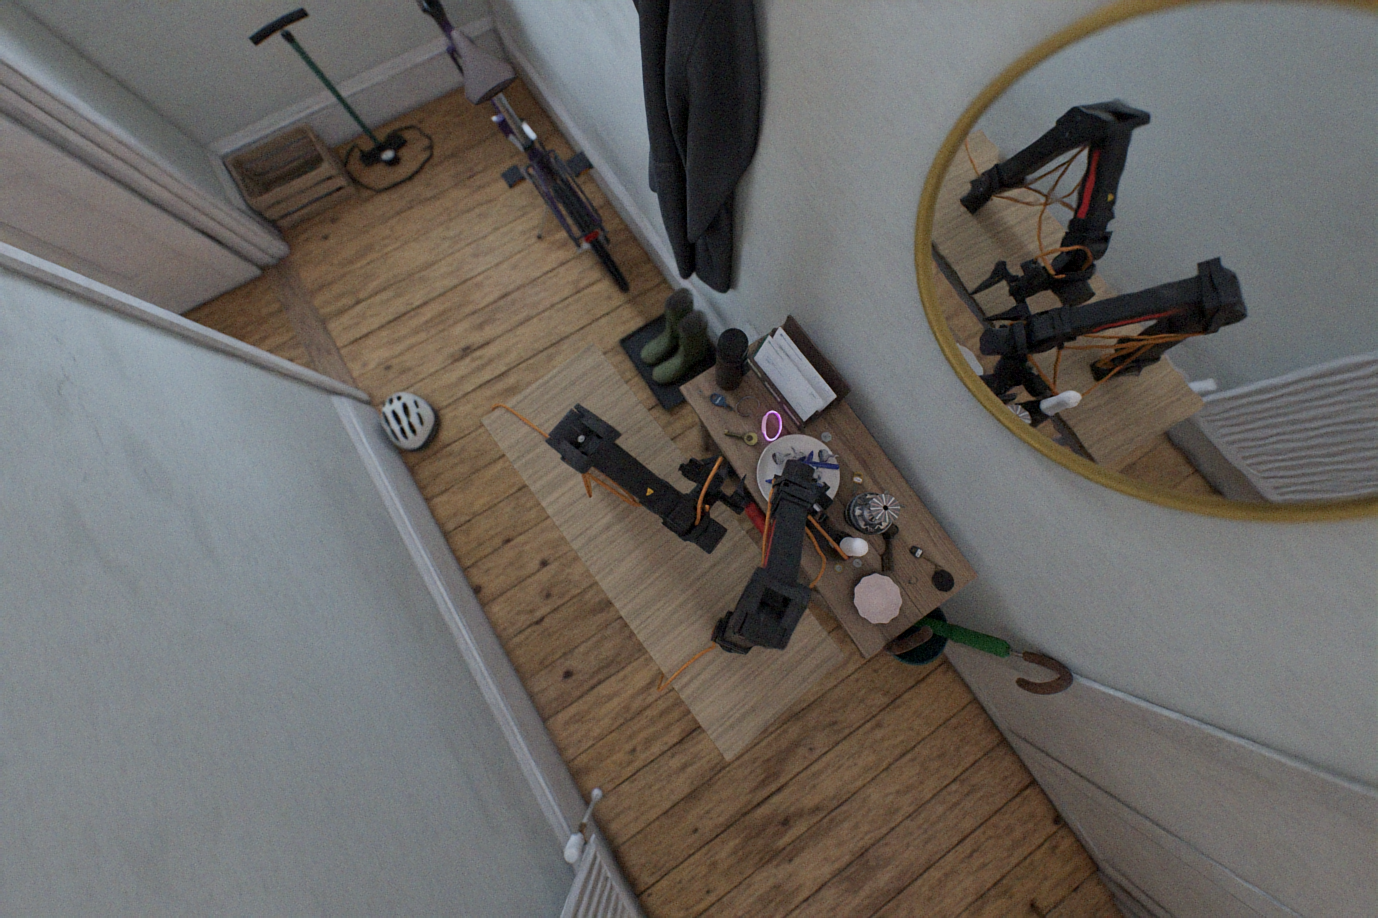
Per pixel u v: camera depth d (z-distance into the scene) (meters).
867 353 1.032
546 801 1.516
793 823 1.682
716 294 1.728
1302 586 0.513
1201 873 1.059
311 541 1.290
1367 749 0.554
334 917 0.828
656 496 0.810
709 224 1.210
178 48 1.771
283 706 0.963
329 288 2.142
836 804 1.696
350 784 0.992
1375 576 0.449
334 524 1.410
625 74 1.313
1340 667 0.527
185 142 1.946
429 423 1.937
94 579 0.804
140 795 0.700
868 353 1.029
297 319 2.104
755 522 1.679
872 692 1.779
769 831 1.676
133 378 1.094
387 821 1.017
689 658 1.035
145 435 1.039
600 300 2.137
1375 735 0.536
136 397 1.073
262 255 2.105
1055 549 0.850
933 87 0.555
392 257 2.180
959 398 0.843
